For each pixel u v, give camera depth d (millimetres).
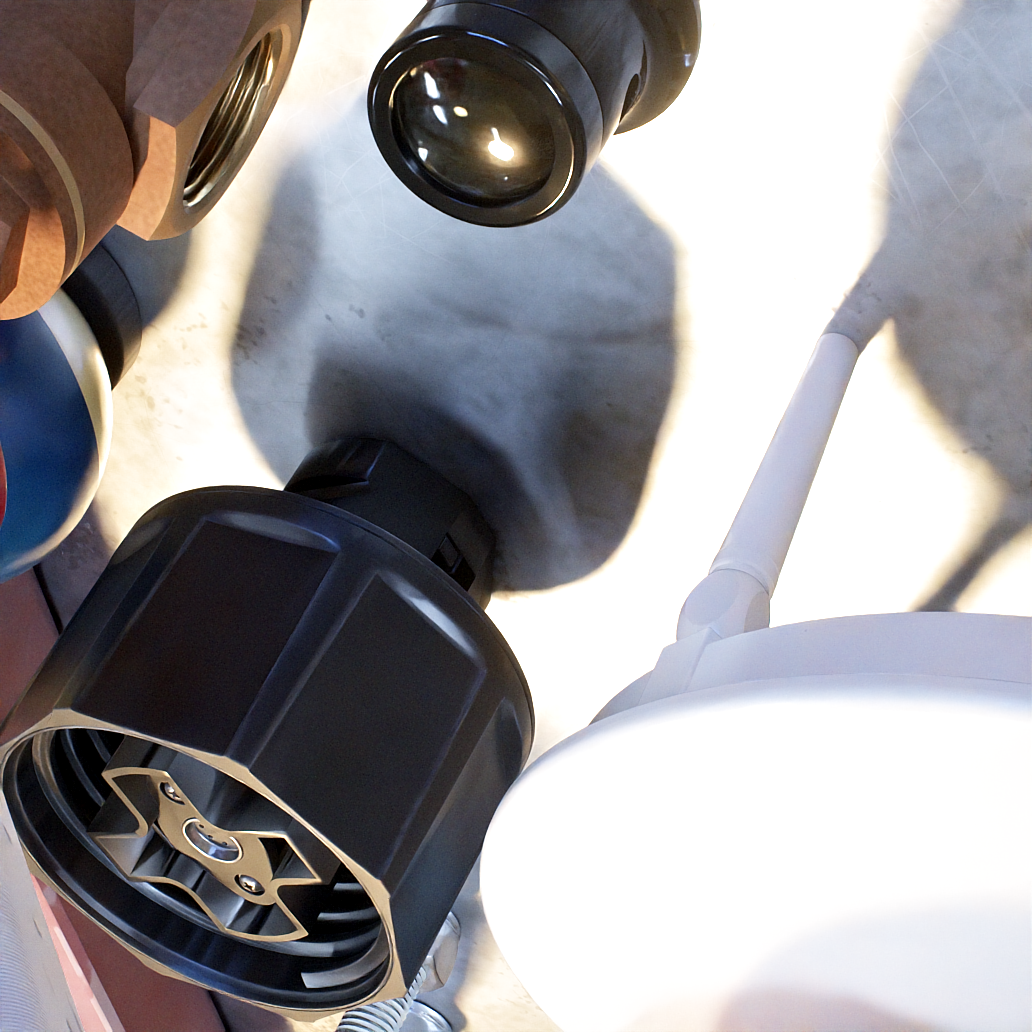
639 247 266
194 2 239
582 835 224
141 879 291
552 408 294
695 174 254
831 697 193
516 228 272
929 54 229
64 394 284
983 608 288
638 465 295
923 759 193
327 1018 462
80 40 230
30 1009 110
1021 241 242
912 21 227
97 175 229
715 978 234
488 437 303
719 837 214
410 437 310
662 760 209
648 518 302
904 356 262
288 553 275
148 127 236
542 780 220
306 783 255
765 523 237
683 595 311
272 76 263
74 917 398
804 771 201
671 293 270
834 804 203
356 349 301
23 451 279
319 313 298
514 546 318
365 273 289
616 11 228
